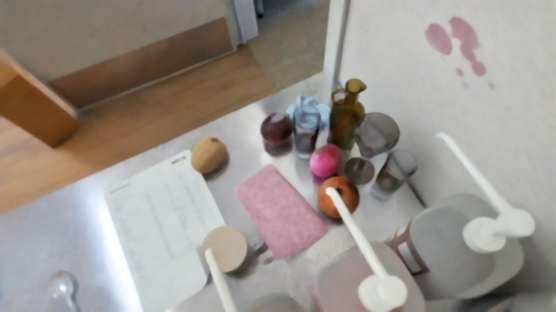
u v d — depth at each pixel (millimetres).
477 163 516
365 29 636
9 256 719
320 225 694
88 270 700
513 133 430
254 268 683
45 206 756
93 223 736
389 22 560
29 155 1856
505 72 401
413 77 565
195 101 1934
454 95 495
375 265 311
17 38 1454
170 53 1846
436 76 513
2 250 725
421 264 429
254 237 706
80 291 685
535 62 363
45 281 696
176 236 715
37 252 719
